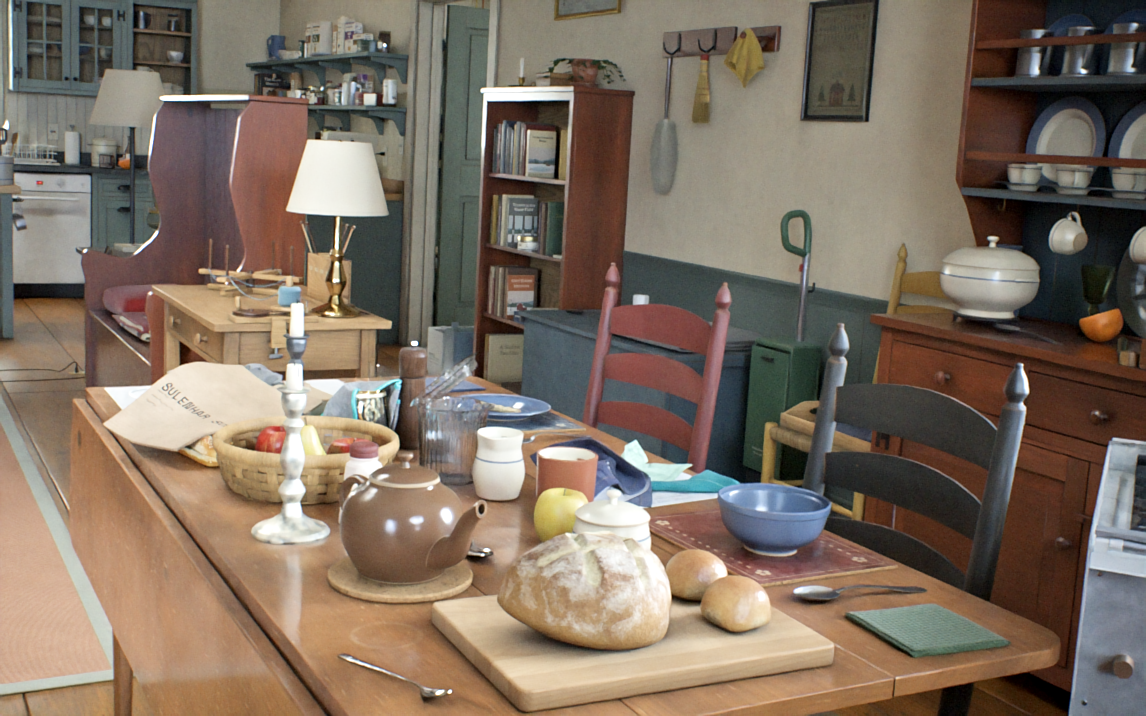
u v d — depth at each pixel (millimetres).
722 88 5025
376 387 2166
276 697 1314
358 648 1343
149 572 1879
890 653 1413
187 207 5937
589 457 1846
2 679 2981
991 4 3535
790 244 4387
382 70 8188
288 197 4658
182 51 9895
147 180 9358
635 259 5606
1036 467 3109
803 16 4586
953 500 1820
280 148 4616
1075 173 3315
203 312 3869
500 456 1904
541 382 5317
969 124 3565
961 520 1800
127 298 5491
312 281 4255
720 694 1281
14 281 9036
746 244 4912
